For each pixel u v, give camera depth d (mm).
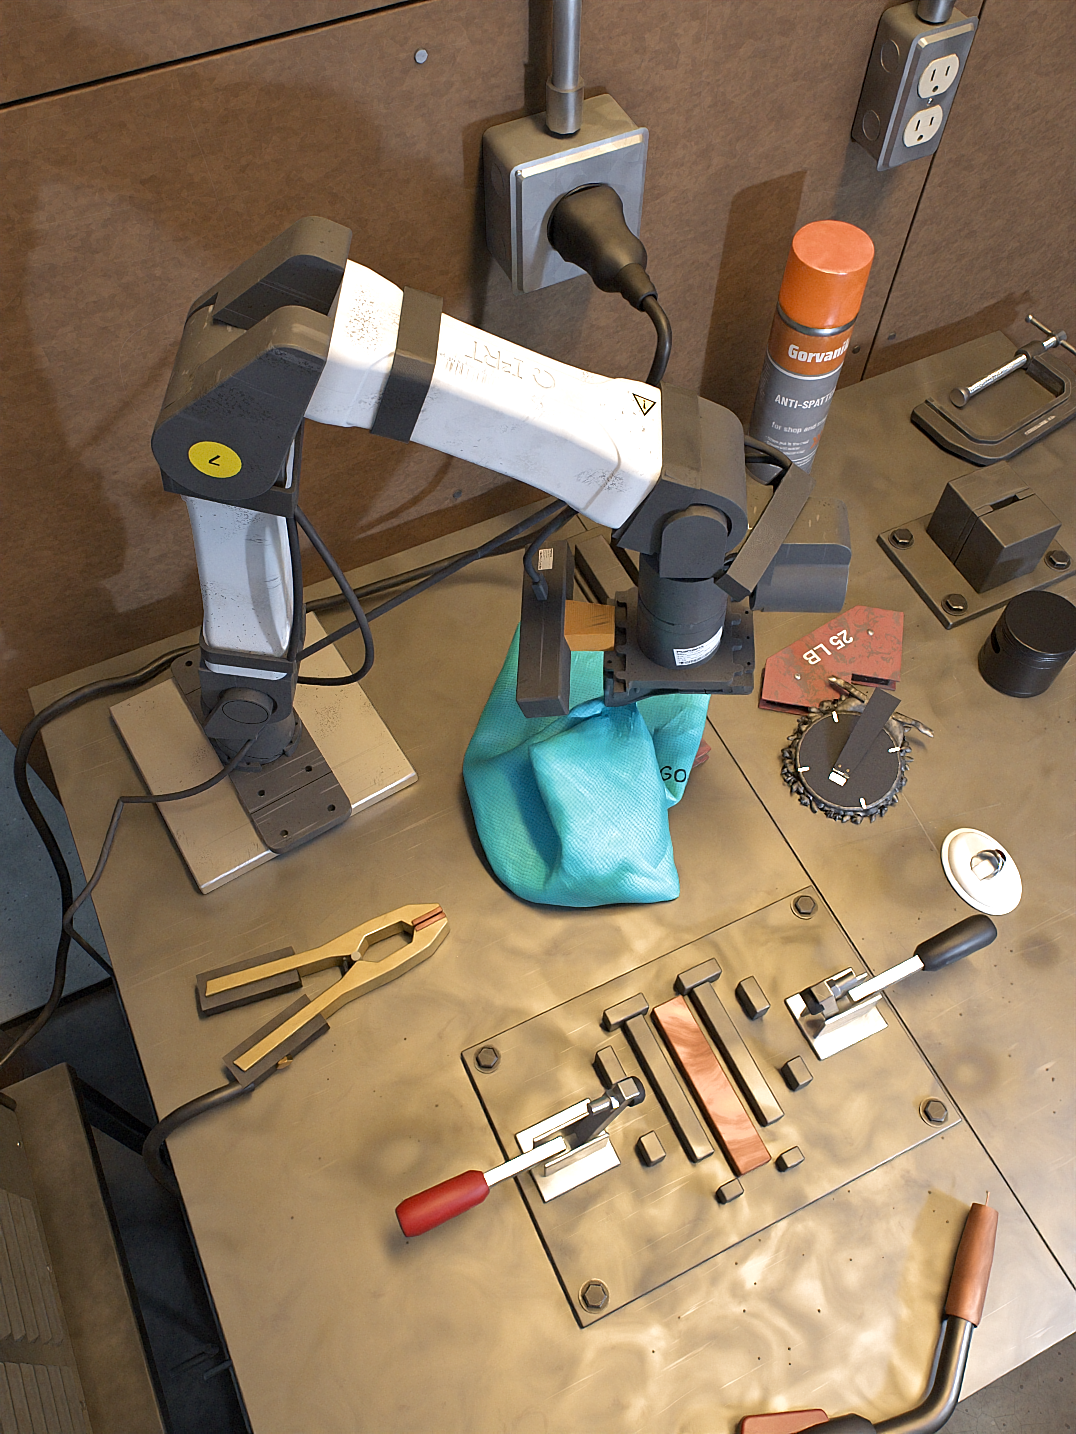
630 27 780
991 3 902
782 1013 829
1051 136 1055
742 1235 756
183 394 568
